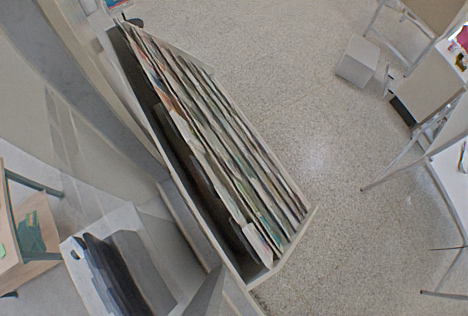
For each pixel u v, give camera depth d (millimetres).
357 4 3040
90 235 585
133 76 1391
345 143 2102
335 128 2160
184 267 1239
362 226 1812
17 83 454
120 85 1121
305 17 2795
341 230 1808
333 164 2026
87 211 1868
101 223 962
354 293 1595
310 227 1828
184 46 2559
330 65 2461
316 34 2661
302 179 1979
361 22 2837
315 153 2066
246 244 578
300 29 2687
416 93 1854
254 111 2223
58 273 1631
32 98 532
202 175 648
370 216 1841
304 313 1560
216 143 990
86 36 664
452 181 1012
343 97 2297
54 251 1425
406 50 2673
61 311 1485
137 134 1061
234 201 765
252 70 2410
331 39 2637
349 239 1776
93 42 792
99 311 804
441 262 1601
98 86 689
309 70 2422
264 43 2570
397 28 2875
